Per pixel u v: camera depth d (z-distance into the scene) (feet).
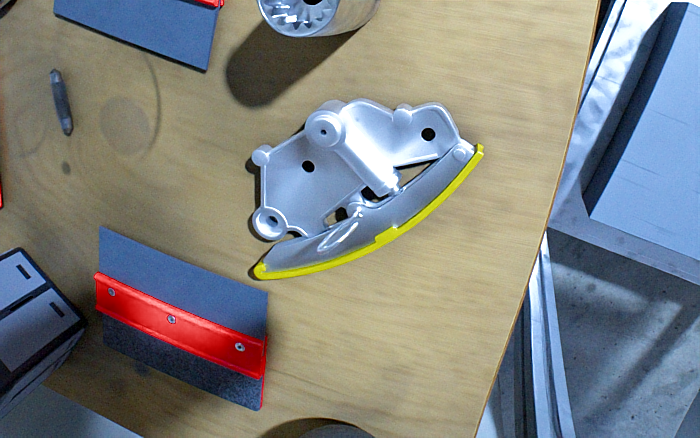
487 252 0.628
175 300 0.734
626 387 3.263
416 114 0.623
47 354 0.716
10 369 0.668
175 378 0.762
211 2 0.684
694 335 3.142
